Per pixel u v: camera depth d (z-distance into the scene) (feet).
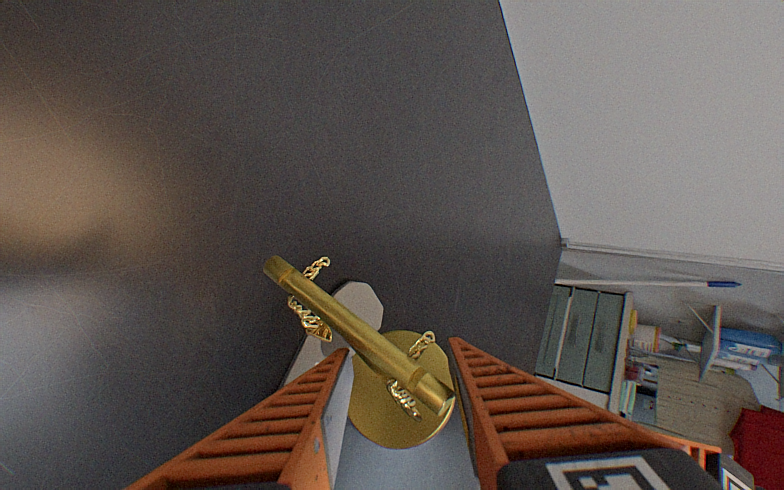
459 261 1.912
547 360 7.639
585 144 2.599
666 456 0.265
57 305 0.659
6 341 0.612
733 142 2.213
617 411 6.958
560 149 2.715
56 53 0.627
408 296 1.562
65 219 0.657
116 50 0.692
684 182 2.582
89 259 0.689
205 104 0.829
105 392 0.729
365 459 1.429
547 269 3.333
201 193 0.840
